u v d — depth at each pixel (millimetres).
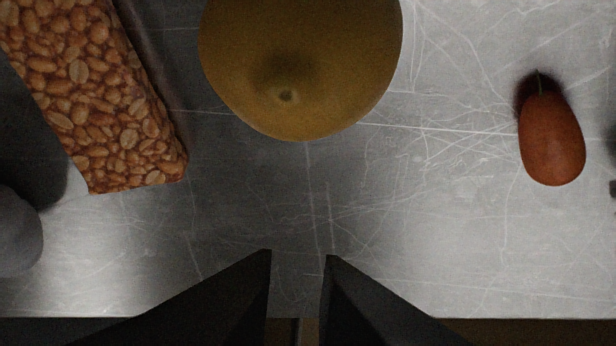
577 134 281
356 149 316
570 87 288
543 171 286
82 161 313
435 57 284
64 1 265
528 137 283
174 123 315
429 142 310
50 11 268
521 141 288
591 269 351
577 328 1755
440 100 296
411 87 293
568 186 320
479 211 333
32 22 271
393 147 313
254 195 338
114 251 370
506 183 321
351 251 356
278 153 321
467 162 316
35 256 339
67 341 731
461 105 297
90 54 278
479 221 337
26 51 279
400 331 82
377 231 346
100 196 346
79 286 389
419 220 339
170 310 81
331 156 319
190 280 379
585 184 318
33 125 321
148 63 296
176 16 281
